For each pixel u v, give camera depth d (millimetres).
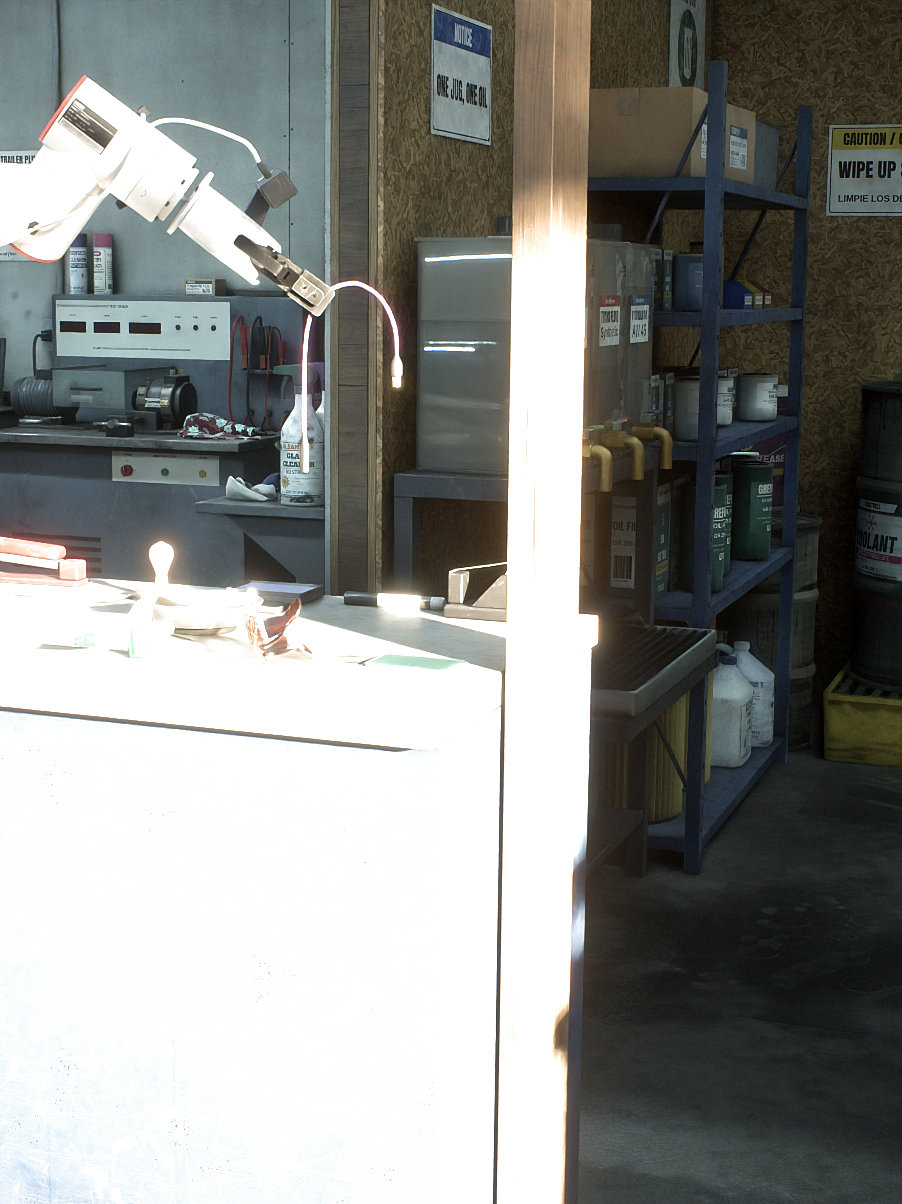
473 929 2028
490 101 4052
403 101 3602
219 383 6633
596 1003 3631
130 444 6224
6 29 6854
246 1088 2036
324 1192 2022
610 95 4269
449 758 1919
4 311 7036
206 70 6604
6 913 2111
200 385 6660
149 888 2040
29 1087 2137
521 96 1948
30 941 2105
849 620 6116
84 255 6800
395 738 1877
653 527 4266
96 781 2042
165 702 1962
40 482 6436
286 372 3755
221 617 2225
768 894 4287
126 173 1862
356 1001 1972
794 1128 3097
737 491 5063
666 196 4219
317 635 2257
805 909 4186
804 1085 3265
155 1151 2090
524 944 2093
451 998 1975
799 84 5912
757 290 5110
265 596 2475
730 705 5055
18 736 2069
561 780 2130
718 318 4227
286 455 3754
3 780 2084
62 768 2055
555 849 2126
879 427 5471
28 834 2084
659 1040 3455
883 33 5800
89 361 6800
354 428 3632
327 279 3606
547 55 1932
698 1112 3155
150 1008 2063
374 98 3517
